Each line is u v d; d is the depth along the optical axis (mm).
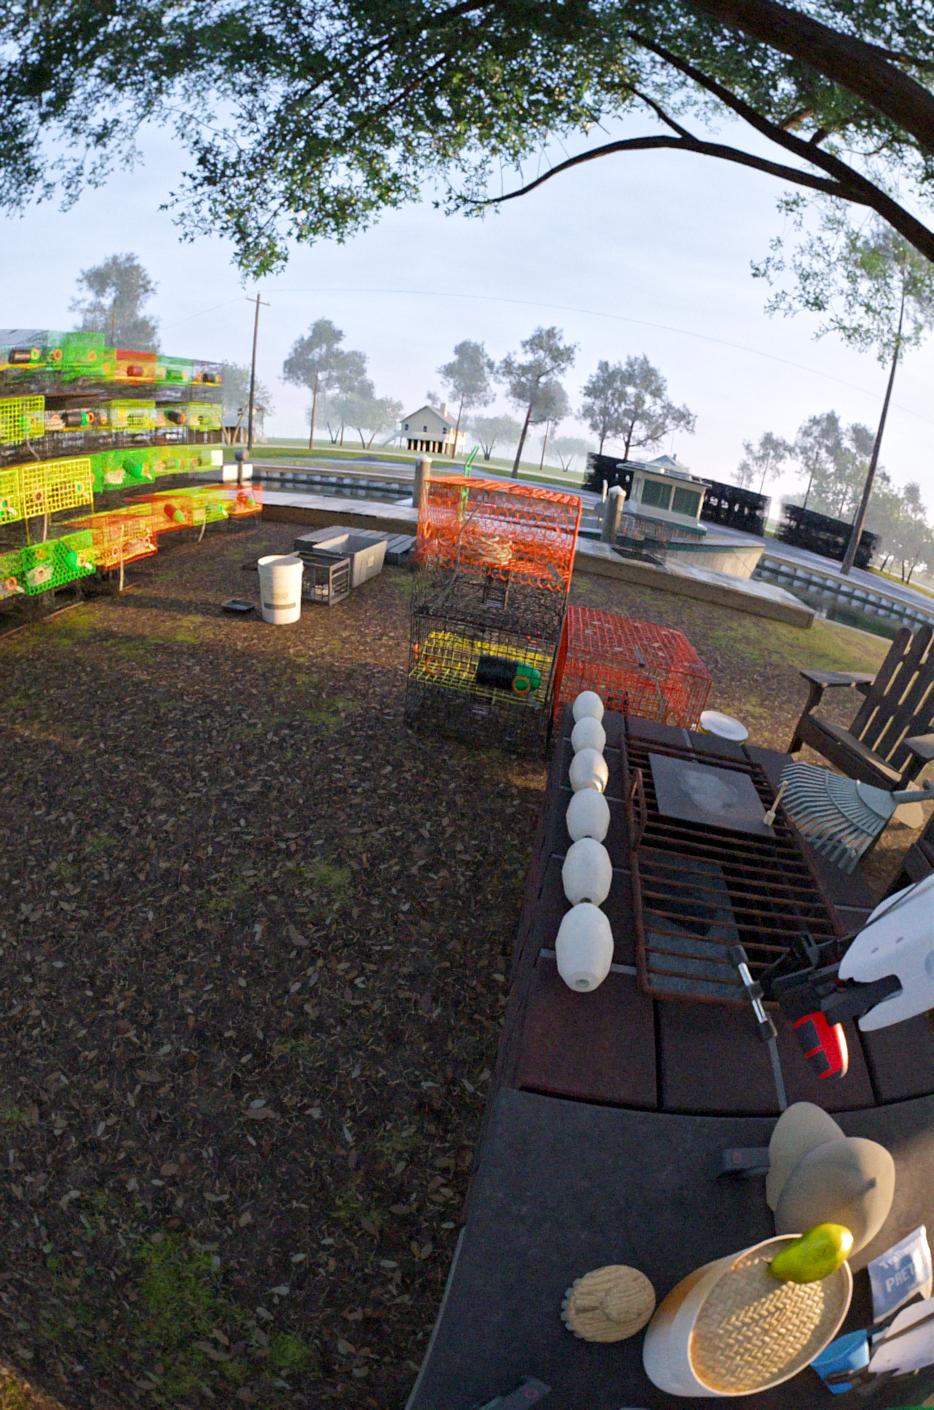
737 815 1015
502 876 1497
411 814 1702
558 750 1385
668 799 1047
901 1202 256
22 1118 536
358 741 2054
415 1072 924
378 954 1189
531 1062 544
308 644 2868
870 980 196
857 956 213
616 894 823
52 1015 787
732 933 1106
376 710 2301
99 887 1156
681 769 1165
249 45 1276
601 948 626
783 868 984
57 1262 280
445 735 2178
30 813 1305
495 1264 317
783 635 4816
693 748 1269
